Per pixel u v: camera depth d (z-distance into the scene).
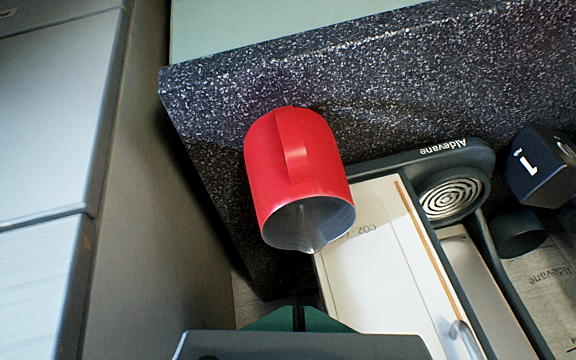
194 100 0.353
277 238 0.365
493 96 0.412
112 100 0.378
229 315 0.630
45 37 0.463
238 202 0.468
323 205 0.394
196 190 0.618
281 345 0.103
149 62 0.530
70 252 0.258
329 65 0.351
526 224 0.562
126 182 0.361
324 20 0.384
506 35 0.359
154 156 0.457
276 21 0.398
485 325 0.453
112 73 0.394
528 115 0.443
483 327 0.452
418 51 0.355
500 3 0.339
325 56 0.343
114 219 0.319
